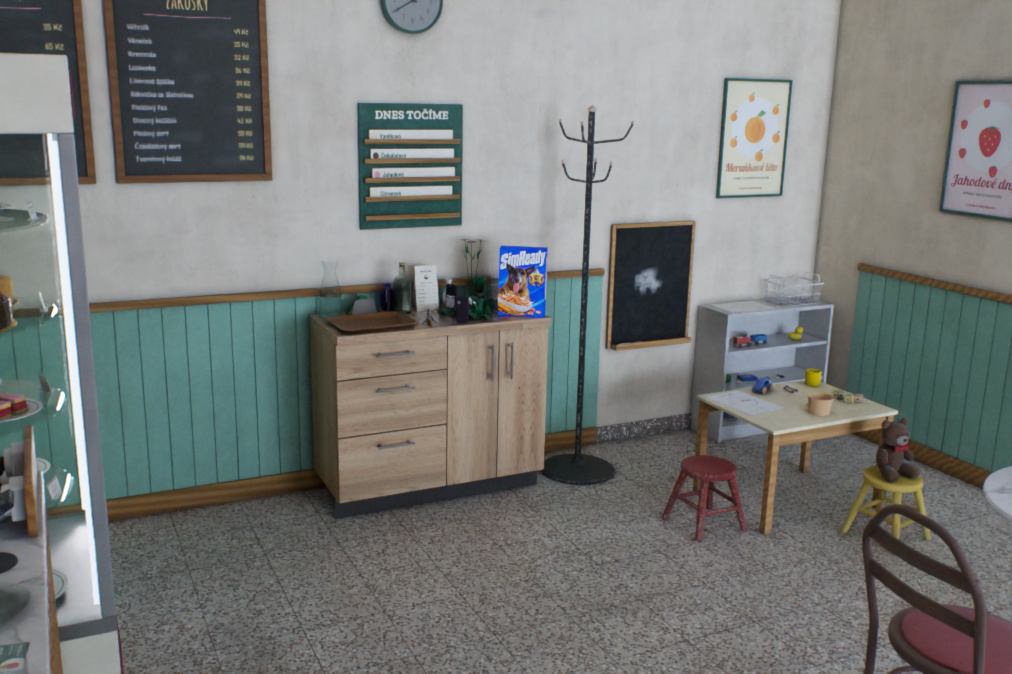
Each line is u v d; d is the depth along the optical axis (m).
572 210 4.804
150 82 3.821
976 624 2.224
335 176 4.243
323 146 4.189
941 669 2.389
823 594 3.653
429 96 4.346
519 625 3.397
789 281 5.535
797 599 3.613
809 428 4.092
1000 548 4.060
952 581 2.259
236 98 3.977
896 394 5.109
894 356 5.099
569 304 4.907
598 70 4.688
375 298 4.442
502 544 4.004
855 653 3.269
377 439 4.131
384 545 3.975
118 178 3.843
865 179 5.189
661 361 5.264
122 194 3.880
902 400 5.076
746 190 5.237
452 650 3.237
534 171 4.662
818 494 4.577
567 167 4.736
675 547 4.010
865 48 5.110
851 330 5.375
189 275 4.067
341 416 4.034
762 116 5.169
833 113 5.355
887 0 4.953
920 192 4.872
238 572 3.729
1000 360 4.528
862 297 5.264
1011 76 4.365
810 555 3.963
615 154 4.838
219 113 3.961
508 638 3.315
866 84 5.125
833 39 5.272
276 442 4.392
